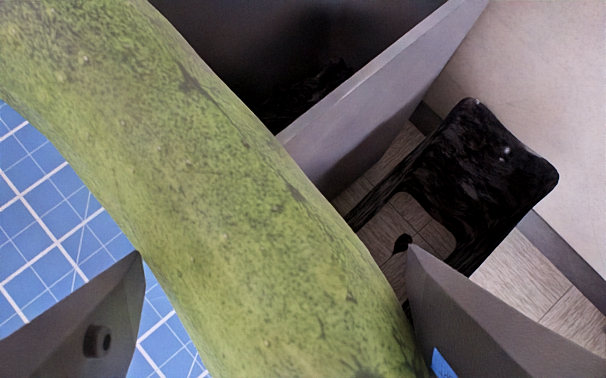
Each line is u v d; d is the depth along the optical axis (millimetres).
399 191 1203
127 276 111
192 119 112
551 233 1104
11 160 220
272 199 111
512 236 1191
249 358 107
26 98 117
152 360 201
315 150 659
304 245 109
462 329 97
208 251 107
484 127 837
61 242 212
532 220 1127
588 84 793
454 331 101
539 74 855
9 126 224
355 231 1163
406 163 851
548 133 927
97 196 123
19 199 215
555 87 847
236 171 111
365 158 1029
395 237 1172
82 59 109
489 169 900
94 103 110
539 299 1153
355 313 108
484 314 94
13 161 220
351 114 644
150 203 111
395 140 1240
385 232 1174
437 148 985
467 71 987
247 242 106
